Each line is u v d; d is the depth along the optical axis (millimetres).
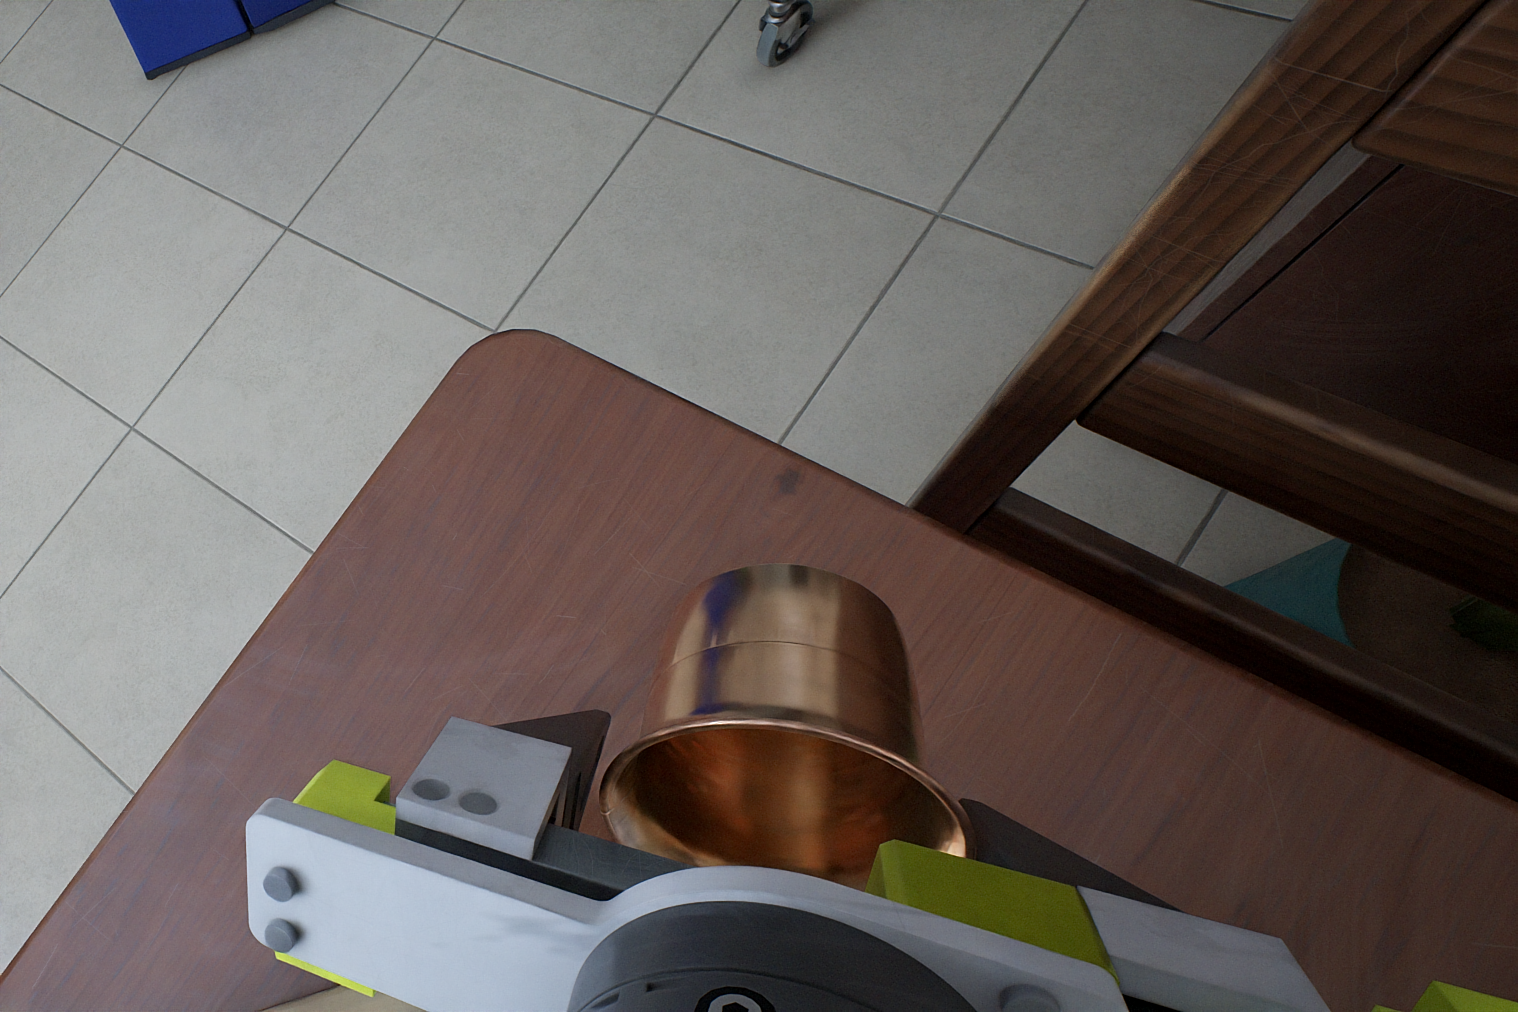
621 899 121
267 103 1462
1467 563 285
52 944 325
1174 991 112
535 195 1263
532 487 327
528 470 329
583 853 134
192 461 1287
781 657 178
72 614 1264
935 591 279
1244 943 116
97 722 1200
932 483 409
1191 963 113
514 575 319
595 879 128
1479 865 225
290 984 297
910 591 281
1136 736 253
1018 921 104
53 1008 317
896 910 105
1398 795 234
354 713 320
